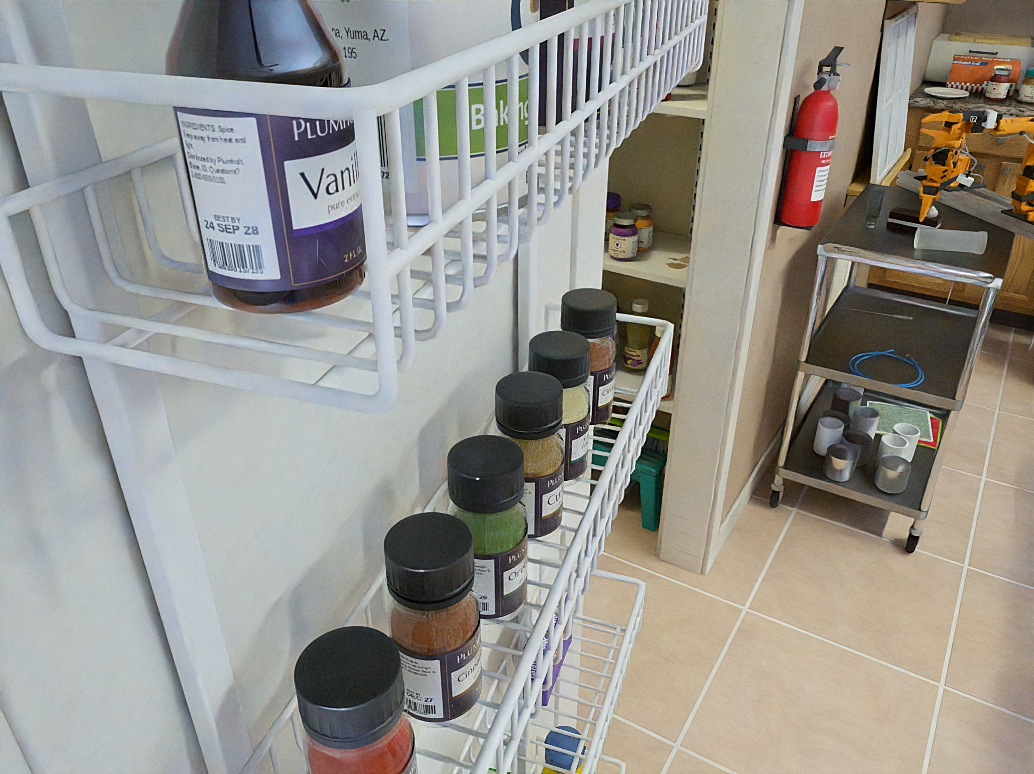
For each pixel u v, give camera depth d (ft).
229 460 1.101
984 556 7.662
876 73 8.345
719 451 6.753
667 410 7.194
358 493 1.484
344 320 0.718
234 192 0.655
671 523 7.345
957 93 10.925
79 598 0.888
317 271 0.703
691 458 6.920
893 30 8.166
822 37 6.027
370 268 0.560
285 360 1.188
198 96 0.535
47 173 0.714
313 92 0.511
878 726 6.085
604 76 1.068
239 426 1.109
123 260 0.803
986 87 10.923
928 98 10.786
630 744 5.951
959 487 8.559
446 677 1.283
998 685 6.405
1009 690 6.365
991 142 10.632
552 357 1.730
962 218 7.367
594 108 1.018
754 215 5.733
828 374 7.259
